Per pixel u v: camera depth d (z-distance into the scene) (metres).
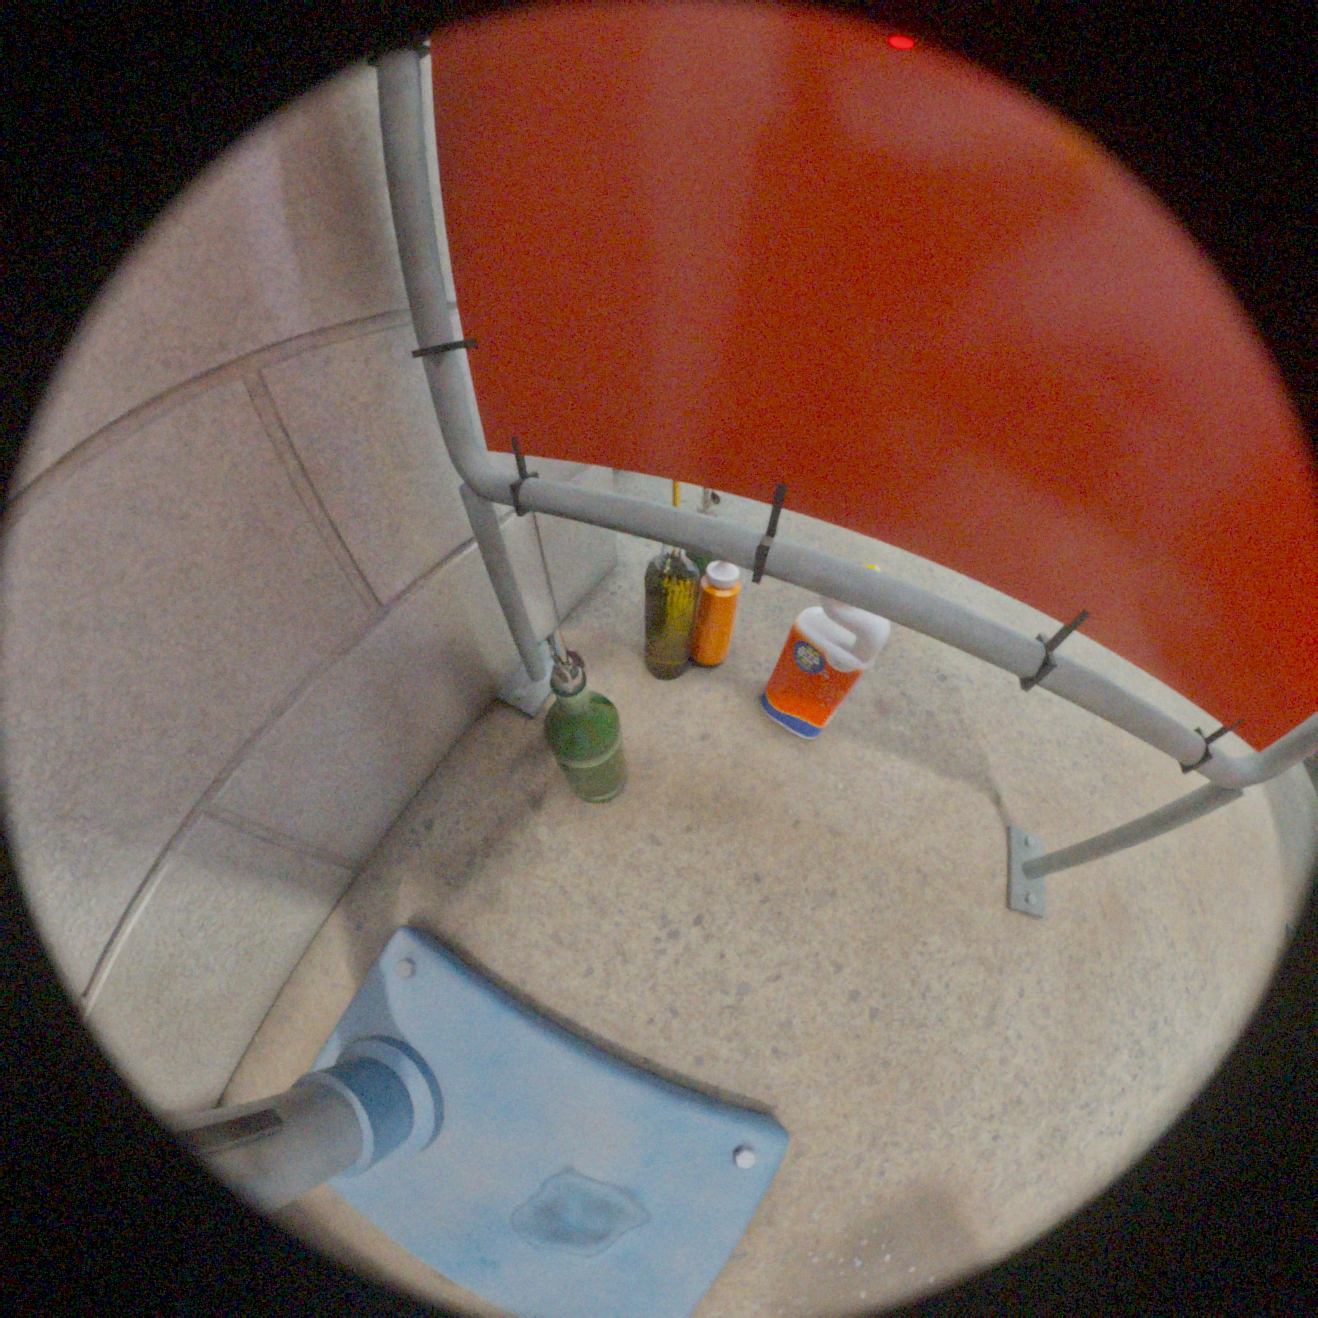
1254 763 0.094
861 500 0.172
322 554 0.213
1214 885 0.244
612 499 0.239
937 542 0.166
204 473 0.114
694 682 0.531
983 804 0.411
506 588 0.375
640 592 0.652
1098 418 0.084
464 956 0.293
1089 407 0.084
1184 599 0.097
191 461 0.104
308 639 0.224
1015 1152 0.125
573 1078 0.206
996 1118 0.162
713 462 0.194
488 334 0.176
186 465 0.102
